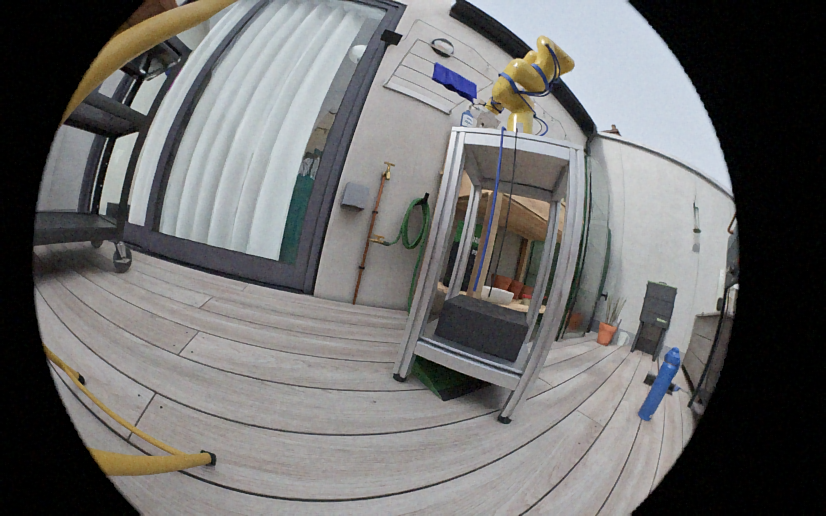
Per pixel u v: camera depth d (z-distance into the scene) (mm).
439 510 176
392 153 1180
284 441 270
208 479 122
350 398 454
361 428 362
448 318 586
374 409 433
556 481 181
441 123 1244
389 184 1202
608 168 1692
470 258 1116
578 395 513
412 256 1307
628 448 154
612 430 263
